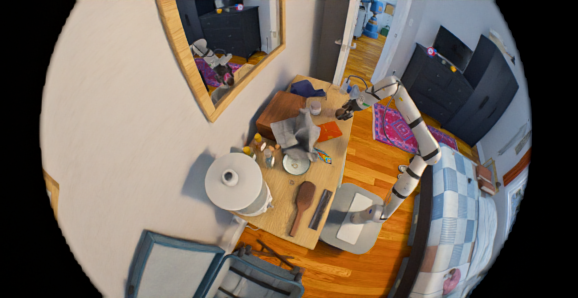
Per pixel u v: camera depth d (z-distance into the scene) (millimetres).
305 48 1054
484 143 1149
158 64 206
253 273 515
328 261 904
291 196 558
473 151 1351
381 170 1361
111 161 148
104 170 130
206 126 415
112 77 120
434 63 1129
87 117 86
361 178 1327
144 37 150
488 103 736
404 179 496
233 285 460
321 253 952
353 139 1586
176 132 311
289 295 435
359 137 1600
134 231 190
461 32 737
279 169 624
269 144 694
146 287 125
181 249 300
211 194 329
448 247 387
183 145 345
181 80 277
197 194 450
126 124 175
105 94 116
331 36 1411
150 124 233
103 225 99
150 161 249
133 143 199
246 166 374
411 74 1591
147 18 134
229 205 317
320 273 843
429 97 1484
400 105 453
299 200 537
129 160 192
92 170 100
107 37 78
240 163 378
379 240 957
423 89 1468
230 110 505
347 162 1431
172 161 318
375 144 1544
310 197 543
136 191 212
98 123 112
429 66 1203
